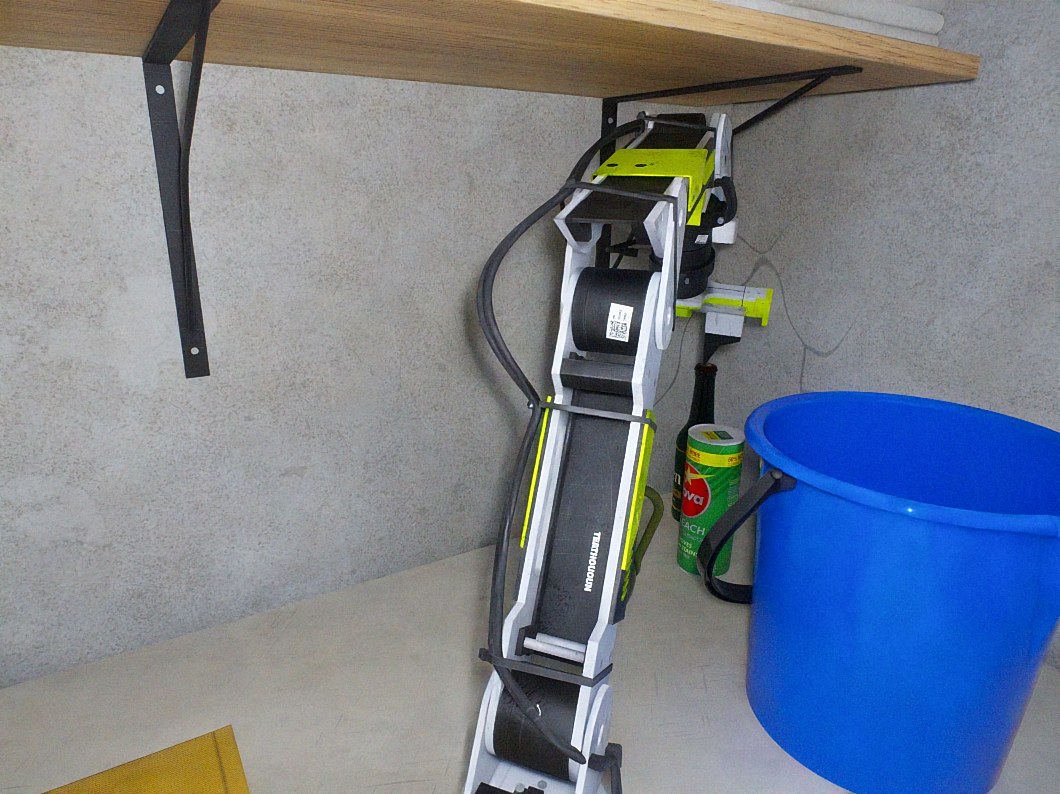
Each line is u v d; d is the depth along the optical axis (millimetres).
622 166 491
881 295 812
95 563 676
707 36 466
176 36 472
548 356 901
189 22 427
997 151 686
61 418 628
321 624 740
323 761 567
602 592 413
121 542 683
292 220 688
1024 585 458
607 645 417
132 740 584
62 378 620
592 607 443
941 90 722
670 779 555
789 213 903
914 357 789
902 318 794
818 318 889
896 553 470
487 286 428
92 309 618
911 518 457
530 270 852
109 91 582
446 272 792
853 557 490
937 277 754
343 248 722
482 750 405
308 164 682
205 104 622
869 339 833
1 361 592
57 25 460
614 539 417
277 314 705
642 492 437
